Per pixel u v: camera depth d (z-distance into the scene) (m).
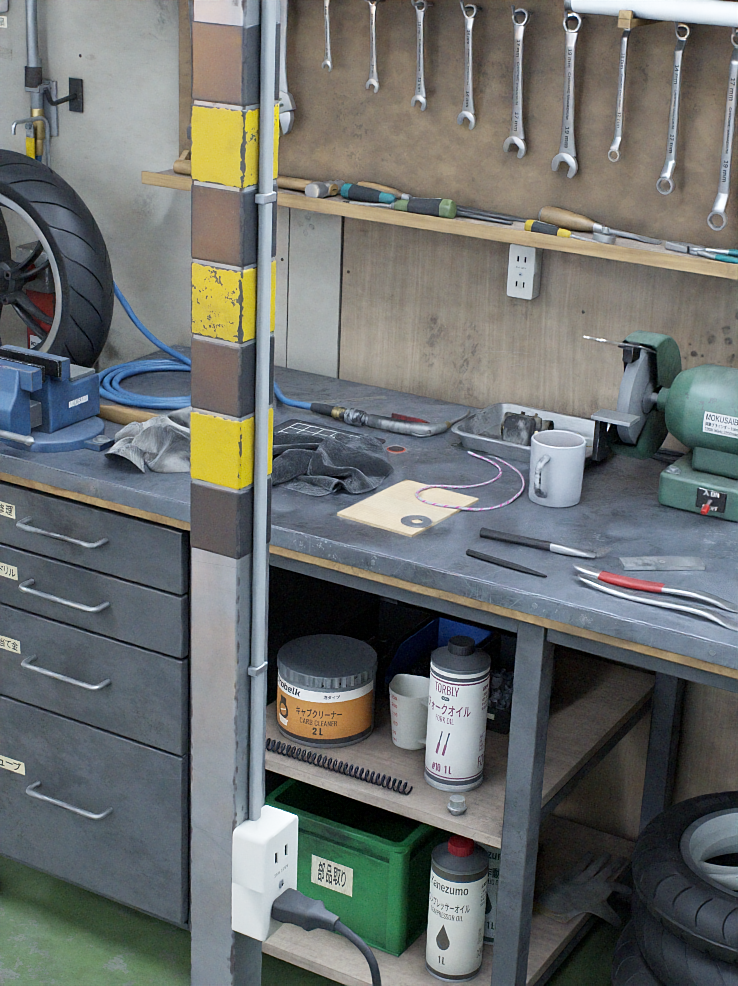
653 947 2.521
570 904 2.856
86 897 3.069
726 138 2.556
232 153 1.087
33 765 2.858
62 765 2.823
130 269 3.269
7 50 3.265
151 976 2.868
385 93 2.863
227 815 1.257
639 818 3.053
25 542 2.717
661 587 2.267
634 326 2.785
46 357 2.652
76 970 2.875
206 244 1.117
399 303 2.994
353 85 2.889
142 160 3.181
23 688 2.816
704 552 2.411
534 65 2.717
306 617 2.917
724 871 2.567
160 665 2.648
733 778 2.935
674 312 2.744
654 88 2.630
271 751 2.646
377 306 3.018
